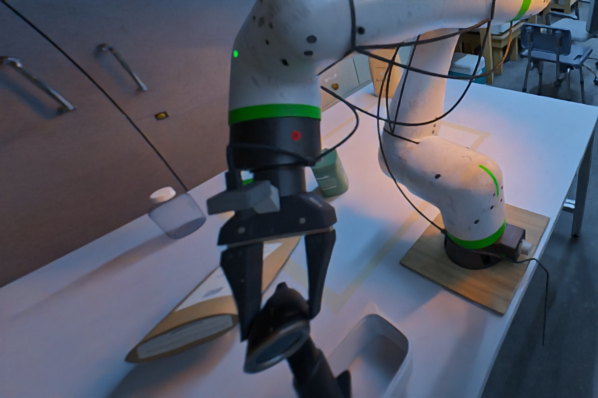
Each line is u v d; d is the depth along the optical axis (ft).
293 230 0.981
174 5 2.848
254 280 0.961
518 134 3.539
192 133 3.106
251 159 0.935
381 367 1.527
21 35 2.303
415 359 1.556
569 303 3.894
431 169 1.915
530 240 2.251
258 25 0.840
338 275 1.995
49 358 1.760
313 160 1.048
